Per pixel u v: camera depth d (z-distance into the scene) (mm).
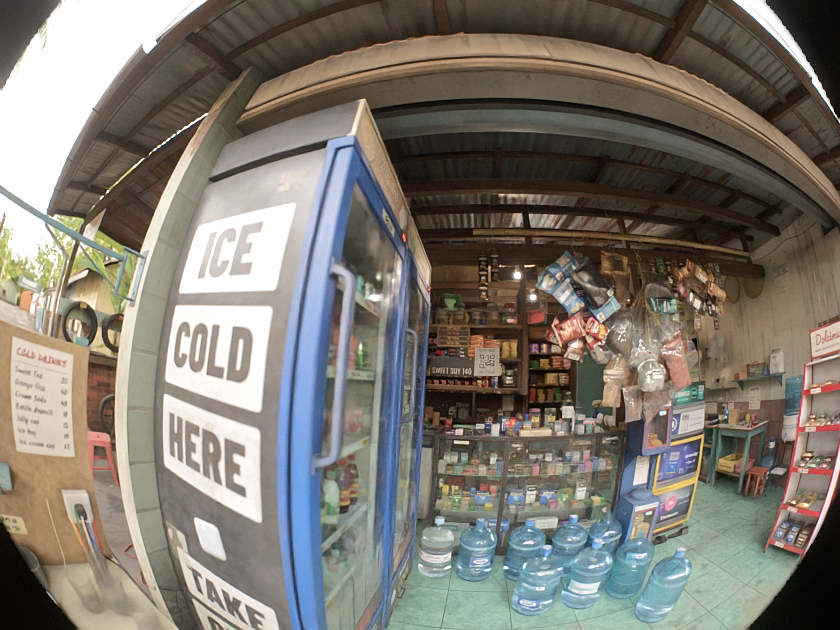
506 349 2202
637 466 1486
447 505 1805
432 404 5241
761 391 1375
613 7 458
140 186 1638
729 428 1576
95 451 1483
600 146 1469
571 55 647
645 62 593
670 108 581
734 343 2020
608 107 707
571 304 1495
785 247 1029
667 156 1325
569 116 872
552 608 888
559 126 933
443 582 1332
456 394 5200
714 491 1418
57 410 240
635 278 1898
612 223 2555
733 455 1538
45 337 236
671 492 1338
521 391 2002
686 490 1287
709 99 493
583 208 2156
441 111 896
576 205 2189
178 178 714
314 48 874
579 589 868
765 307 1447
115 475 1251
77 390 317
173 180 724
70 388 296
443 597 1161
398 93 824
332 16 699
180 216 732
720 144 595
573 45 666
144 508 460
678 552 594
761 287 1489
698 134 632
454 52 735
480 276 2136
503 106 834
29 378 170
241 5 510
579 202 2107
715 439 1806
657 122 685
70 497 179
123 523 853
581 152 1600
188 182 739
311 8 636
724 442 1737
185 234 764
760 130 396
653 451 1295
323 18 709
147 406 591
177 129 1197
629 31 538
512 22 716
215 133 809
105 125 774
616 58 616
